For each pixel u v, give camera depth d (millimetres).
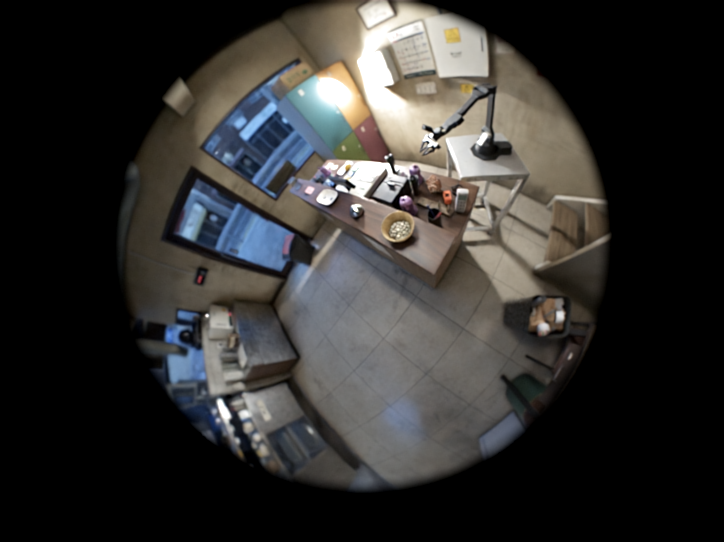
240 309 1655
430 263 505
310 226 2378
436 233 534
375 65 797
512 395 473
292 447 673
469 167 692
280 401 1183
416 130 1484
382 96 1242
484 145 601
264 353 1342
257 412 845
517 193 643
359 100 1363
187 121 546
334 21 443
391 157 846
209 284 1410
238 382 988
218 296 1564
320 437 931
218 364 988
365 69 877
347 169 1188
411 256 551
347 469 555
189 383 865
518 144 748
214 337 1207
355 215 736
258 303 2095
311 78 888
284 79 771
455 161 757
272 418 884
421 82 856
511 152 559
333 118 1315
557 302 436
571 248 565
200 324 1276
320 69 1108
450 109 960
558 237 674
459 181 686
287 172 1817
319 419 1178
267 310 2116
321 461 585
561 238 652
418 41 477
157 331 801
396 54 672
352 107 1370
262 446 497
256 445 540
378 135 1873
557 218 708
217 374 870
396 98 1184
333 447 888
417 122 1359
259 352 1317
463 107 446
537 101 335
